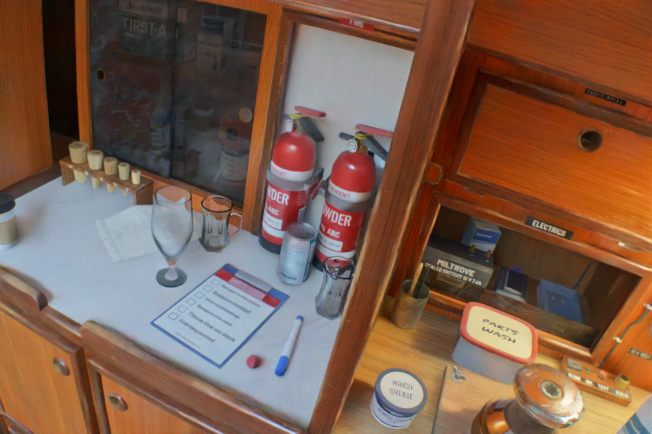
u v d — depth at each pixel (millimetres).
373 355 851
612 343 841
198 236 1000
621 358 845
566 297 1013
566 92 699
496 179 796
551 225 785
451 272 956
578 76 530
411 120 388
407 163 406
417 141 394
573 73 530
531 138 742
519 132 746
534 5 485
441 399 759
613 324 811
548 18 489
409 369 833
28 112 996
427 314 974
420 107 380
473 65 743
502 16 515
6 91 920
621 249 763
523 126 739
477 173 805
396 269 972
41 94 1015
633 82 498
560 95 688
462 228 1145
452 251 953
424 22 351
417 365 844
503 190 792
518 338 837
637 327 806
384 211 434
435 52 356
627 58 478
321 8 624
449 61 355
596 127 690
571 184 744
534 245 1088
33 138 1036
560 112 705
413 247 934
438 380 819
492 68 733
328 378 560
